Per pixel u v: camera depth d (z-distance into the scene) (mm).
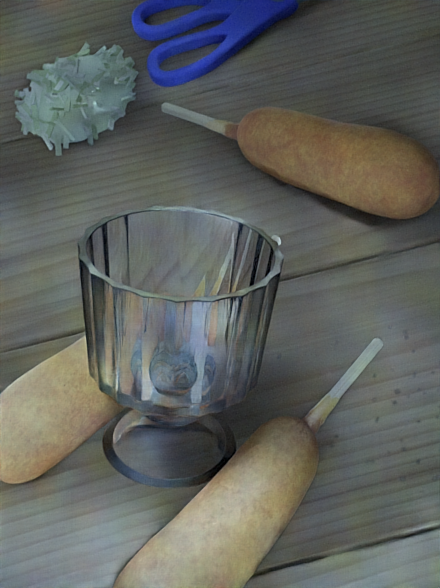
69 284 590
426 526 483
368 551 479
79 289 587
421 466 499
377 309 552
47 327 576
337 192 566
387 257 570
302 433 483
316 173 568
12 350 575
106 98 640
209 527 449
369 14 680
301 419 504
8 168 648
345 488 498
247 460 472
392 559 475
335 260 574
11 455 496
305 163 571
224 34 673
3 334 577
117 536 501
